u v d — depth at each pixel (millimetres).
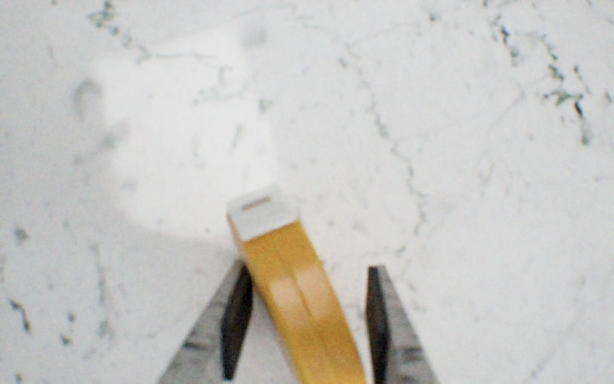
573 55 176
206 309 108
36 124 155
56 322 146
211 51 164
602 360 160
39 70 158
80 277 149
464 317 158
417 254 160
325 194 160
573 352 159
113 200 154
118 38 162
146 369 147
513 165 167
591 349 160
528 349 158
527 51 174
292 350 104
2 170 152
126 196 154
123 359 147
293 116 163
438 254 160
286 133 162
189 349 93
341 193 160
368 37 169
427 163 164
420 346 95
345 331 106
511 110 170
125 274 151
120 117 158
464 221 163
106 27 162
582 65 176
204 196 156
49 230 150
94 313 148
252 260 108
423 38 171
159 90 160
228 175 158
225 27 165
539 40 176
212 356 95
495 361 157
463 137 167
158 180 156
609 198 169
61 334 146
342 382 108
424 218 162
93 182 154
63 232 151
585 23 179
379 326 104
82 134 156
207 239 155
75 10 162
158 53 162
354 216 160
